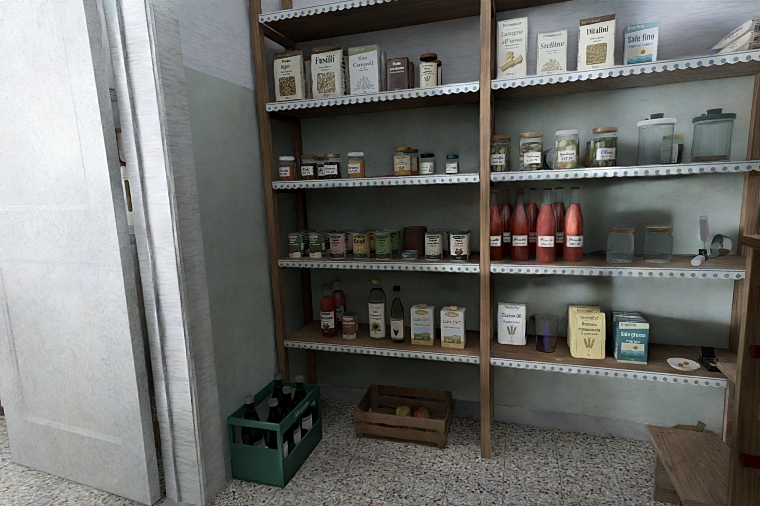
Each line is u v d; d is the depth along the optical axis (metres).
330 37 1.951
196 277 1.473
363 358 2.169
